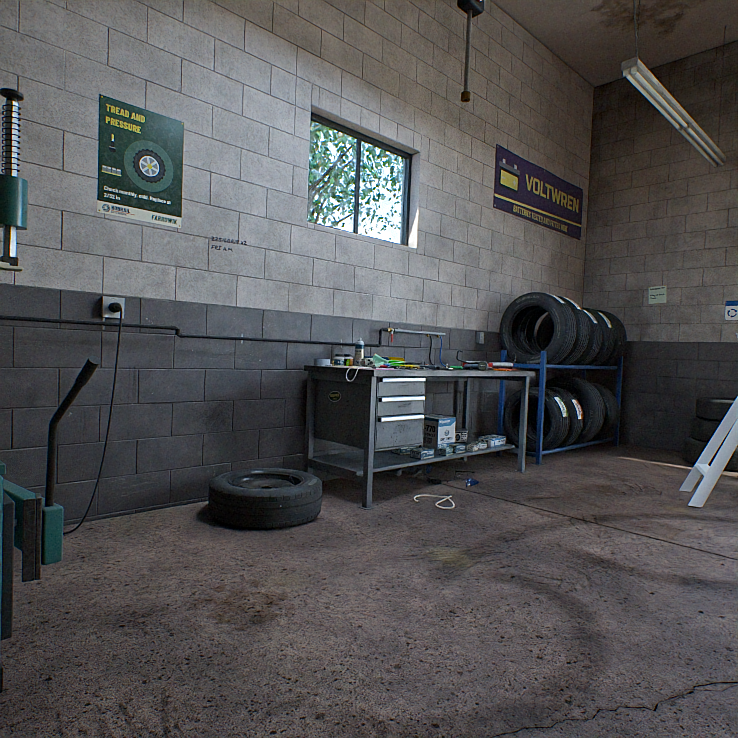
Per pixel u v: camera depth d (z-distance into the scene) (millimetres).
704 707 1533
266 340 3532
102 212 2868
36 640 1739
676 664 1748
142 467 3087
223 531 2835
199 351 3289
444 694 1545
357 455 3950
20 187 2146
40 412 2719
